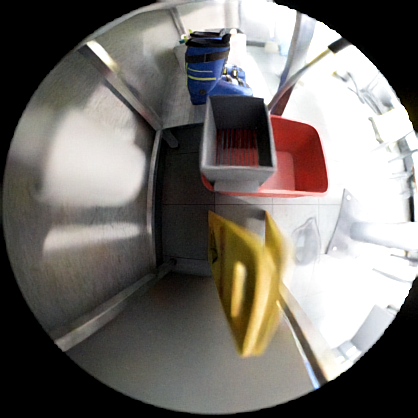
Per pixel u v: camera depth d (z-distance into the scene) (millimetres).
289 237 615
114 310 202
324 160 338
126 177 104
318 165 378
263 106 278
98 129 63
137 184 124
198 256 667
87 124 50
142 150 500
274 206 636
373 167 521
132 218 460
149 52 281
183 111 493
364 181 543
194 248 673
